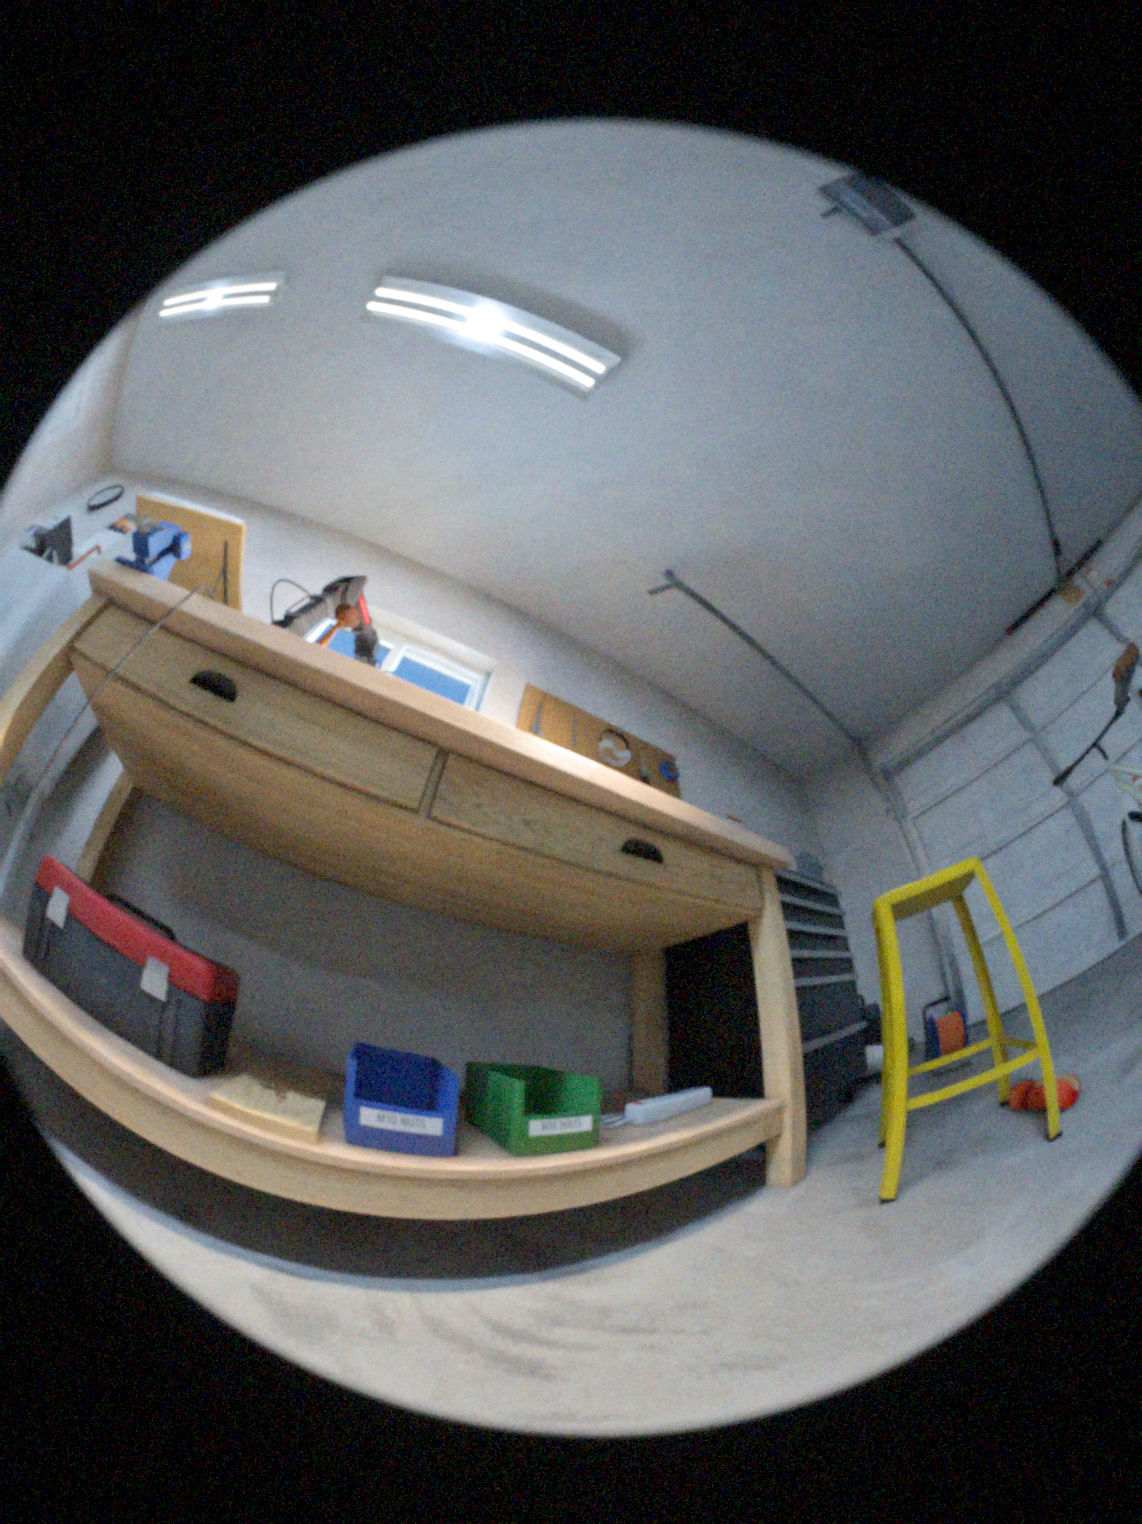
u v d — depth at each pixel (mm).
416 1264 171
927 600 1704
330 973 710
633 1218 403
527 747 617
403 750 538
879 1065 1034
